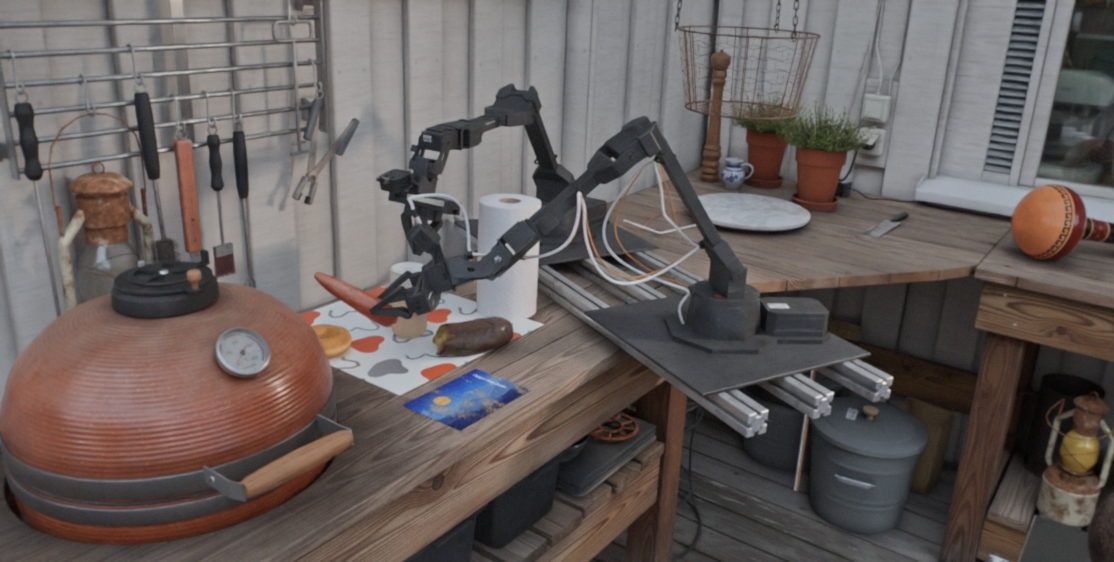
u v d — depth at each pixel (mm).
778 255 2249
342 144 1896
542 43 2507
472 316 1772
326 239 2042
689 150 3213
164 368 1065
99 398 1038
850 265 2196
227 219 1814
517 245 1436
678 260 1583
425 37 2128
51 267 1450
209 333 1124
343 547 1189
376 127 2092
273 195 1868
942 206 2818
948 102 2760
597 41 2537
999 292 2231
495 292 1743
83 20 1431
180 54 1587
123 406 1035
